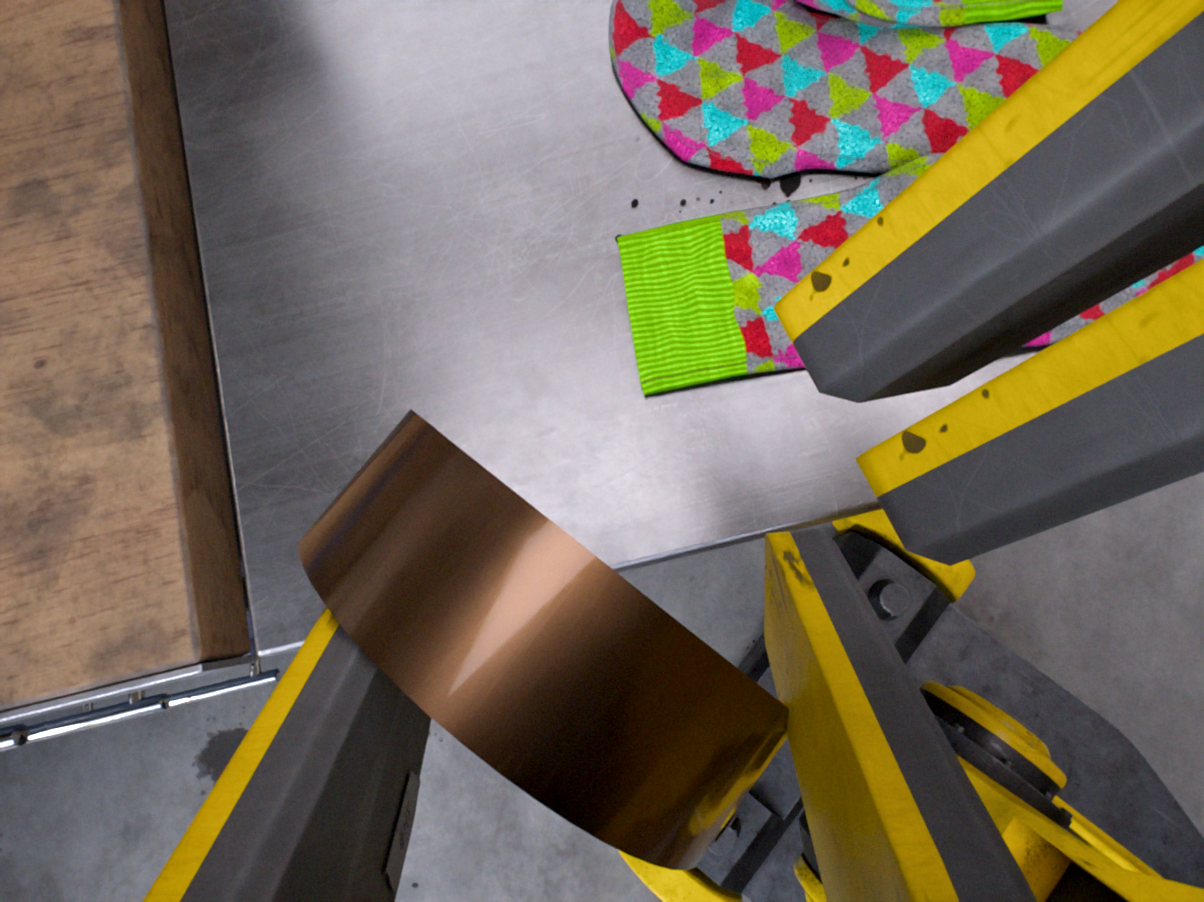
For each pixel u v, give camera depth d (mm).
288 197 331
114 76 350
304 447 310
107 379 322
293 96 340
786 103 309
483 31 338
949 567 959
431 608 81
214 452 344
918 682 956
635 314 299
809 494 289
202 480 329
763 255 299
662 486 294
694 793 87
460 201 324
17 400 324
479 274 317
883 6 301
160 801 1175
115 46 353
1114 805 913
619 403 302
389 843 83
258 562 302
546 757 79
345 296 320
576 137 325
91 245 335
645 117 319
